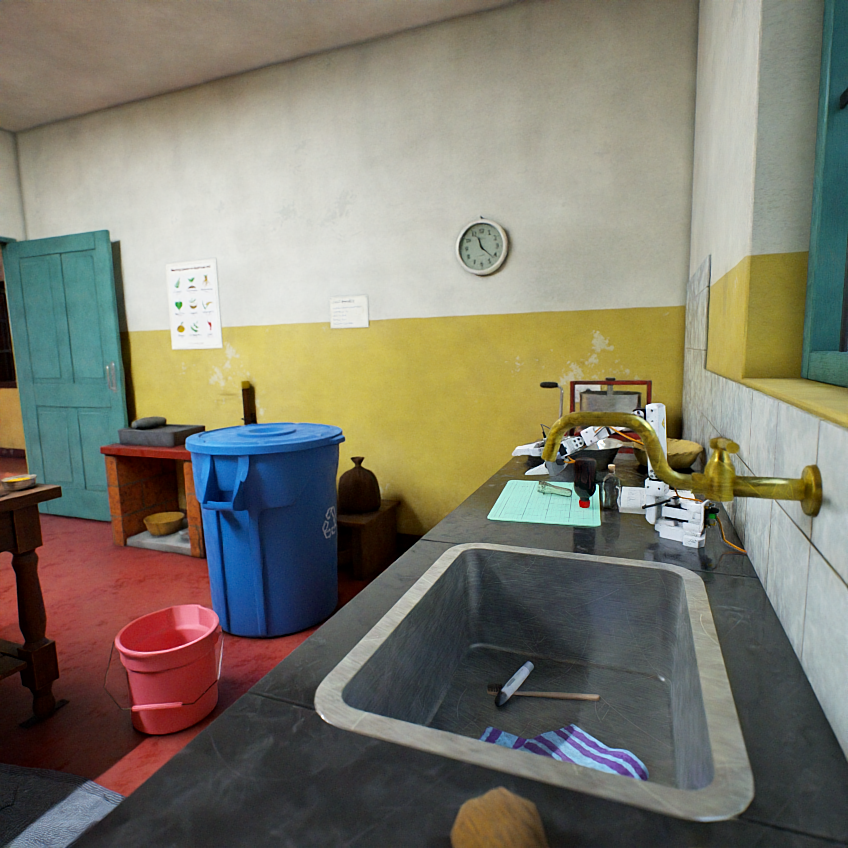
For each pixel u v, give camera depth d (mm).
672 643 905
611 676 939
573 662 982
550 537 1087
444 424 3121
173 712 1772
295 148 3234
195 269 3617
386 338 3182
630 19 2513
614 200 2641
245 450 2191
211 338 3645
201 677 1828
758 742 518
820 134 1015
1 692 2023
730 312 1312
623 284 2676
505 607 1026
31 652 1813
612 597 953
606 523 1163
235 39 2936
